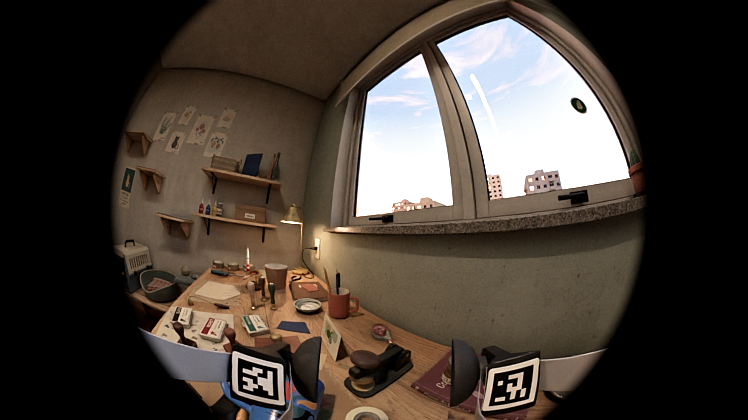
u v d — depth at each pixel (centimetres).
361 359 15.0
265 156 108.0
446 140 46.1
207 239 68.0
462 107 41.7
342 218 84.8
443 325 28.6
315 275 88.9
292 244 118.8
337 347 21.4
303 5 33.1
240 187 92.3
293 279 68.0
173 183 45.1
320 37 68.3
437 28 44.8
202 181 67.5
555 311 10.9
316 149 128.3
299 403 5.4
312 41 70.6
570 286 10.1
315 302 45.5
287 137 122.3
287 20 42.3
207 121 64.5
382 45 62.9
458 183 41.8
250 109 94.4
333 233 75.5
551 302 12.4
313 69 101.8
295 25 49.9
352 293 57.1
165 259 32.1
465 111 40.8
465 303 26.5
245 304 31.7
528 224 18.5
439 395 9.9
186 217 55.2
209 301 22.2
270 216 108.8
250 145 98.0
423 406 8.7
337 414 7.0
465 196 38.2
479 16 25.3
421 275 36.6
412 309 36.1
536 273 17.0
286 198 119.8
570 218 11.9
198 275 50.0
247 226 94.3
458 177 41.9
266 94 103.8
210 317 15.6
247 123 94.2
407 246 41.6
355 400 10.5
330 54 87.9
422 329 32.2
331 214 80.6
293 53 78.0
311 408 5.5
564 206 18.1
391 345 22.3
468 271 28.0
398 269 42.4
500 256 23.6
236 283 43.3
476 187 37.4
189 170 57.4
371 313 44.8
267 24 38.0
